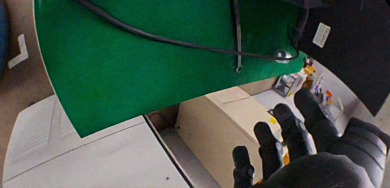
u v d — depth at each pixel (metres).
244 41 0.151
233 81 0.202
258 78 0.248
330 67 0.149
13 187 0.152
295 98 0.090
